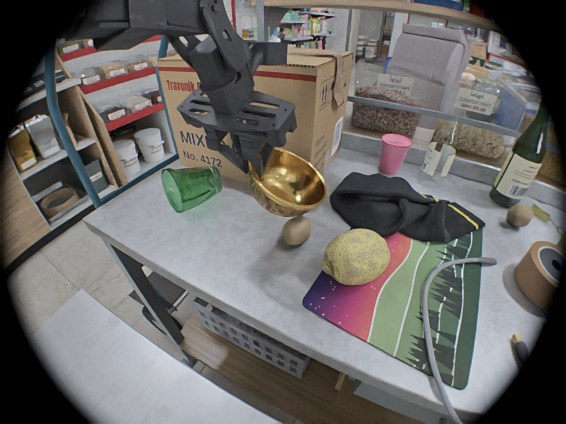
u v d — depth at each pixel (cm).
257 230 43.6
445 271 36.1
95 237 149.7
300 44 389.3
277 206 32.9
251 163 32.0
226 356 80.8
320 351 28.0
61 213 147.1
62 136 55.6
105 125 149.0
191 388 29.4
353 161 63.5
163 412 27.0
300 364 67.8
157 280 125.5
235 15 288.9
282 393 72.2
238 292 34.0
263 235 42.6
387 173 58.1
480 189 54.2
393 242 40.9
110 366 30.7
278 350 68.4
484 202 50.3
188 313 112.5
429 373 25.1
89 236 150.2
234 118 26.2
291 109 25.2
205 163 57.7
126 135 200.4
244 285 34.9
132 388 28.8
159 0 14.3
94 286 121.6
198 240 41.6
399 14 502.1
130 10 13.2
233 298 33.3
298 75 37.1
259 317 31.2
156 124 203.9
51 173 171.2
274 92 40.3
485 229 43.7
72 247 142.4
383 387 26.1
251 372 77.0
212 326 84.0
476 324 29.2
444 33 109.3
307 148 43.8
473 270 36.0
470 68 248.6
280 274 36.4
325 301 32.6
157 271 39.0
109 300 115.8
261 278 35.8
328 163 59.2
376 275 31.5
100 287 121.3
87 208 164.2
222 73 23.0
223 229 43.7
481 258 36.6
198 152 56.5
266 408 83.5
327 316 31.0
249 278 35.8
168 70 46.7
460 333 28.5
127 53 177.9
